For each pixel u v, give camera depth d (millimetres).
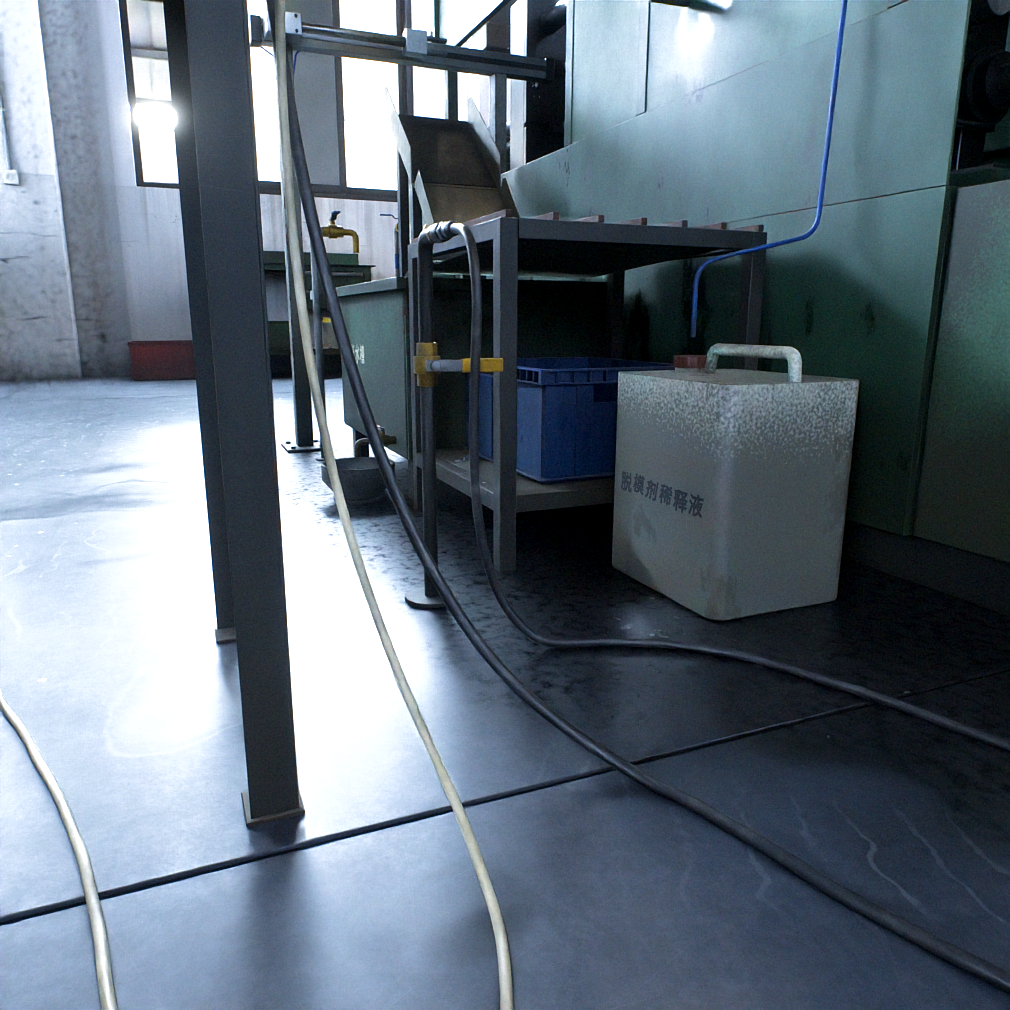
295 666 950
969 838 637
